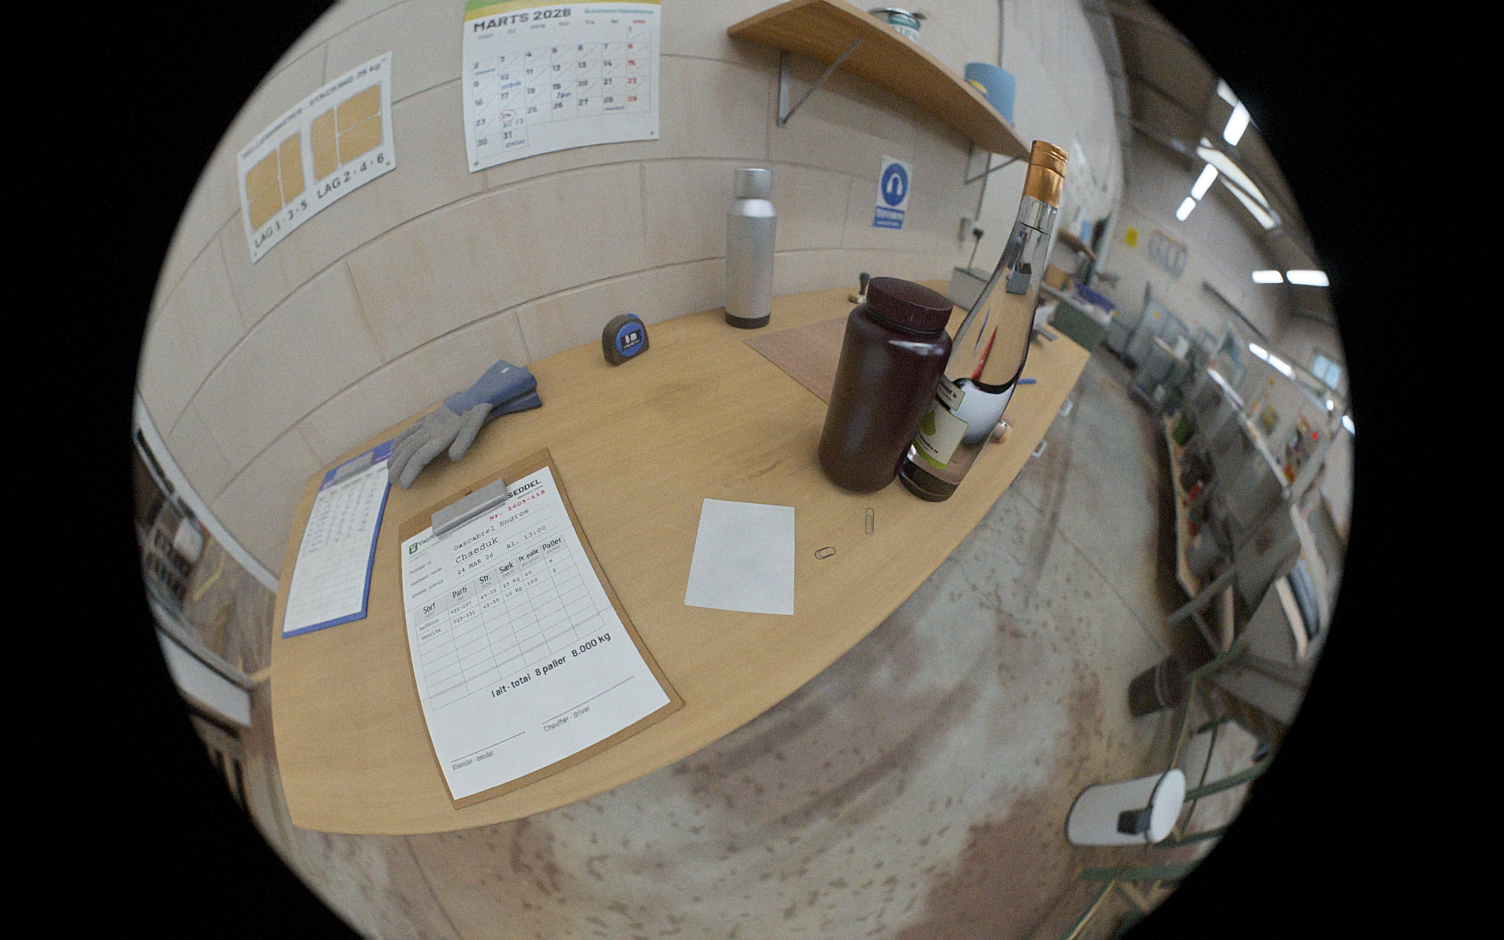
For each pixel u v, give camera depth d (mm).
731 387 472
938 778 676
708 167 476
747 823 628
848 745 798
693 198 506
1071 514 1404
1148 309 2803
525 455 370
